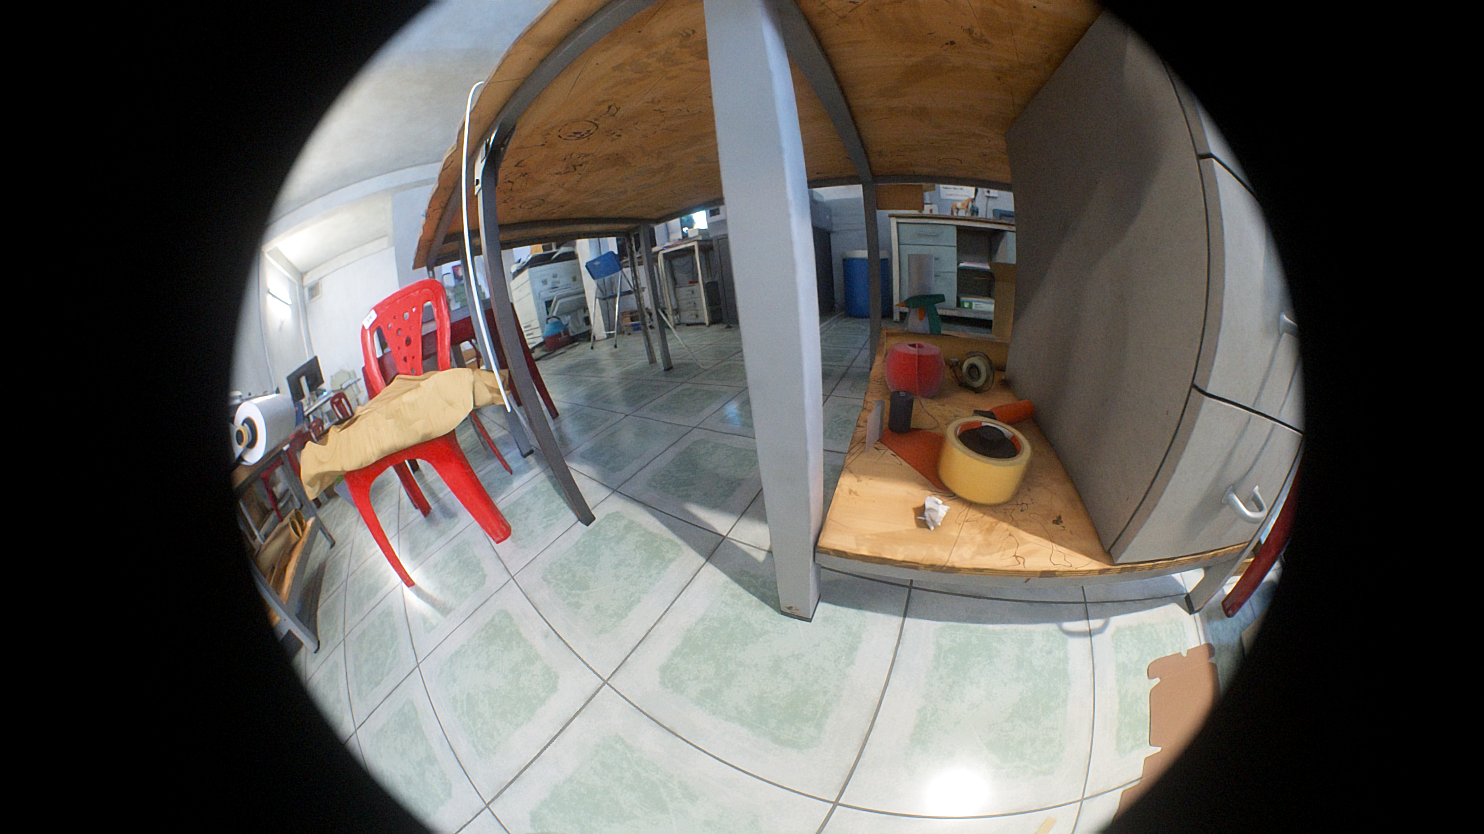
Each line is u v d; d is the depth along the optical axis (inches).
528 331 115.11
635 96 9.91
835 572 15.43
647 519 20.61
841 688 9.42
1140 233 3.40
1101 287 6.75
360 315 78.16
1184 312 2.39
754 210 5.49
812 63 8.01
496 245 10.99
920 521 9.93
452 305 121.00
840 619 12.73
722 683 10.13
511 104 5.46
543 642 10.94
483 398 15.09
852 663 10.46
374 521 8.91
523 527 19.51
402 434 9.83
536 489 24.37
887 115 14.21
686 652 11.61
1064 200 7.59
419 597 10.40
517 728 5.70
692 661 11.17
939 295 30.98
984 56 4.55
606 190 24.71
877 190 31.61
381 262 83.26
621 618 13.22
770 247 5.79
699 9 3.96
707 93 11.34
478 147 7.32
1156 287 3.45
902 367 18.10
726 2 2.33
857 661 10.51
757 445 8.49
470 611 11.28
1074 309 9.31
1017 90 6.09
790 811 4.32
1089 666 5.29
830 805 4.39
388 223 62.16
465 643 8.99
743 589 15.05
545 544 18.01
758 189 5.22
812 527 9.48
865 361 48.02
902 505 10.83
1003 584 7.65
